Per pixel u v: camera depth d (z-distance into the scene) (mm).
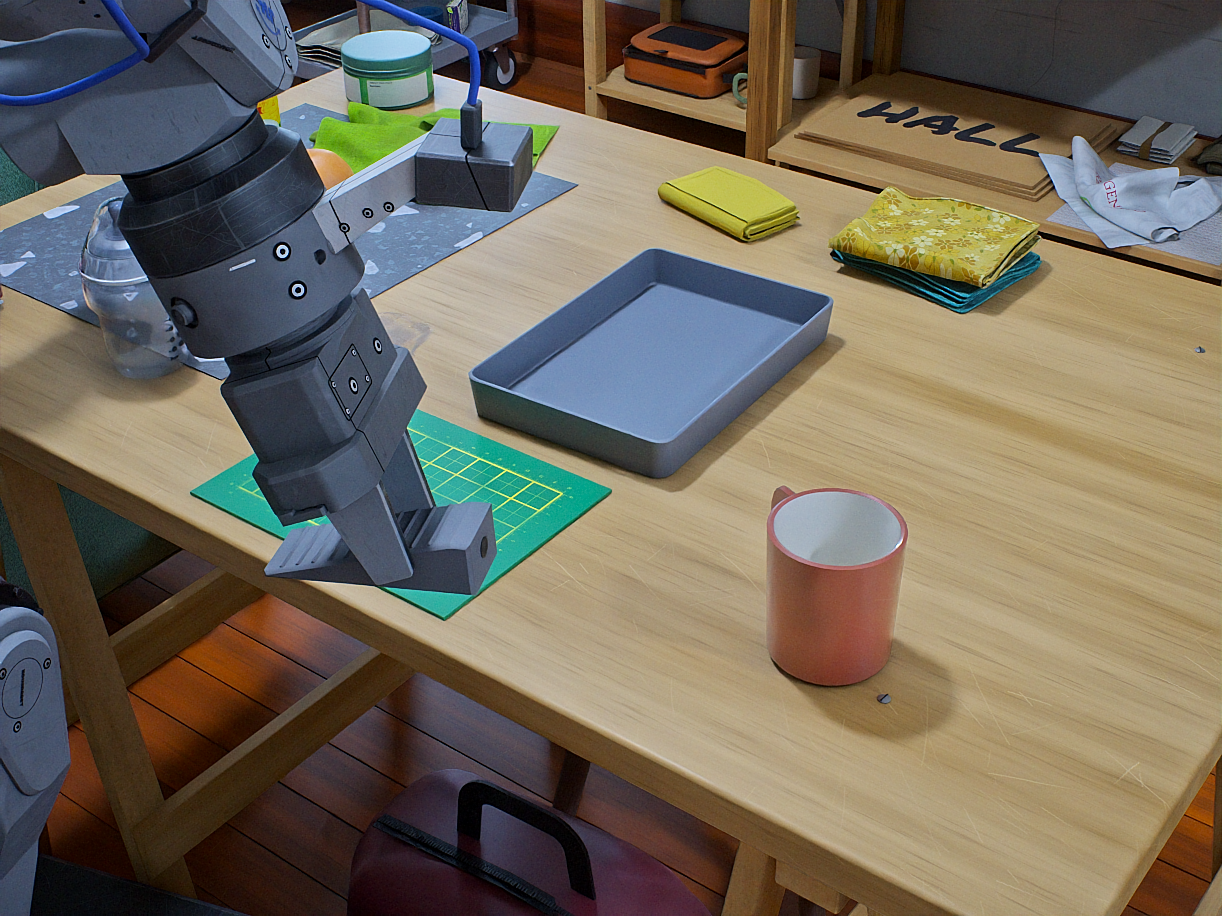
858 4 3391
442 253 1475
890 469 1175
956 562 1082
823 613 946
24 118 674
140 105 671
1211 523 1114
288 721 1708
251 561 1109
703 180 1553
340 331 735
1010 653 1005
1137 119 3199
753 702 971
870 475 1169
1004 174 2912
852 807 899
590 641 1021
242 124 698
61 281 1441
